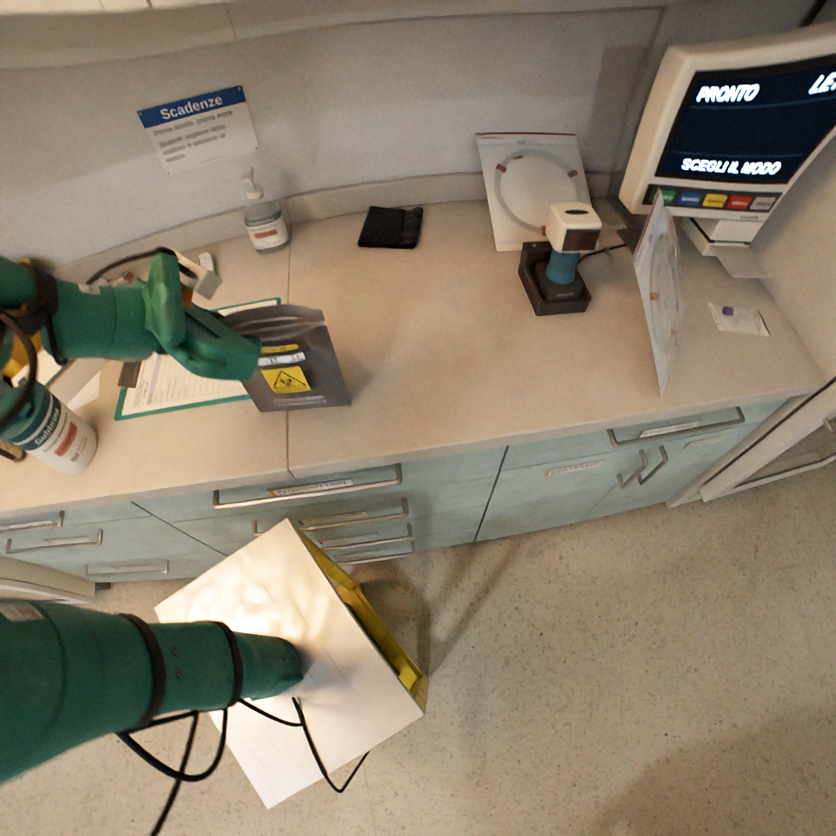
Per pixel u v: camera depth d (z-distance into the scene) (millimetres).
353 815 1076
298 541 719
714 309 775
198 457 662
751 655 1221
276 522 932
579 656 1291
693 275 821
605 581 1399
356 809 1085
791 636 1234
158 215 821
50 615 186
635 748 1126
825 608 1267
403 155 827
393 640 1226
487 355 729
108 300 325
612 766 1107
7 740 145
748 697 1158
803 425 774
